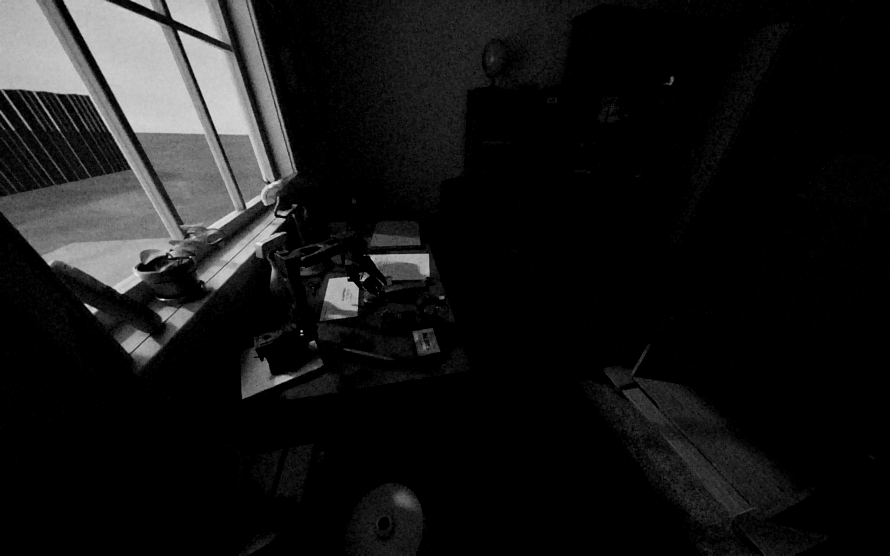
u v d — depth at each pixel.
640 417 1.335
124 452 0.270
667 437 1.140
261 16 1.100
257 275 0.884
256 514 0.293
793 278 1.748
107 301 0.438
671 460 1.170
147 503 0.317
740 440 1.083
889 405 1.438
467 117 2.204
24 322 0.324
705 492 1.069
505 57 1.872
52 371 0.354
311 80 1.783
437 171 2.432
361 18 1.802
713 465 1.160
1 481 0.303
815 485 0.764
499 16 1.955
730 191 3.329
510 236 2.938
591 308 2.108
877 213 1.422
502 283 2.384
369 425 0.687
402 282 0.954
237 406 0.535
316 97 1.873
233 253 0.784
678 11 2.187
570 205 2.410
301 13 1.693
